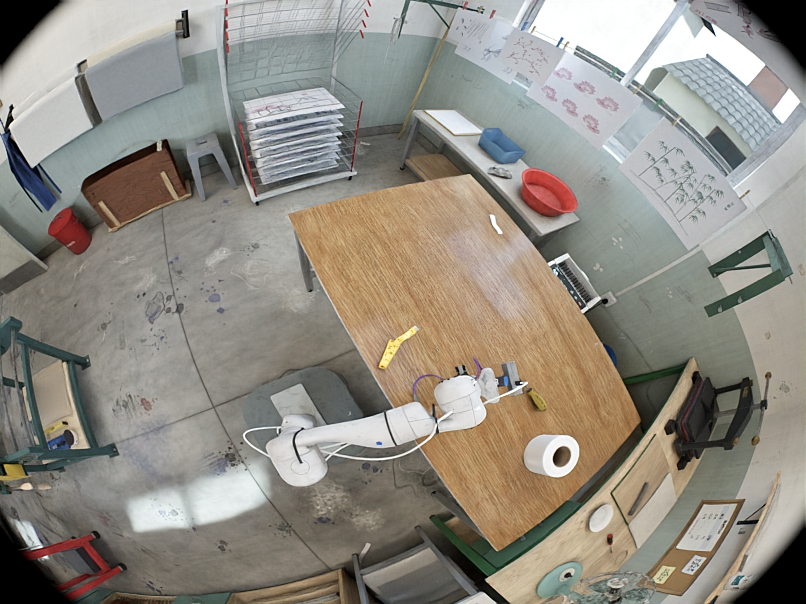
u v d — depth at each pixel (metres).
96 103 0.642
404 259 1.019
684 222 0.867
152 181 1.420
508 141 1.614
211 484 1.066
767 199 0.480
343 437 0.438
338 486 1.227
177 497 0.962
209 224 1.701
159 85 0.853
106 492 0.781
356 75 1.675
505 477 0.756
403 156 2.127
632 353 1.549
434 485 1.316
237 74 1.216
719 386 0.961
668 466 0.782
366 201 1.102
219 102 1.349
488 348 0.938
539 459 0.717
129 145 1.172
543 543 0.615
